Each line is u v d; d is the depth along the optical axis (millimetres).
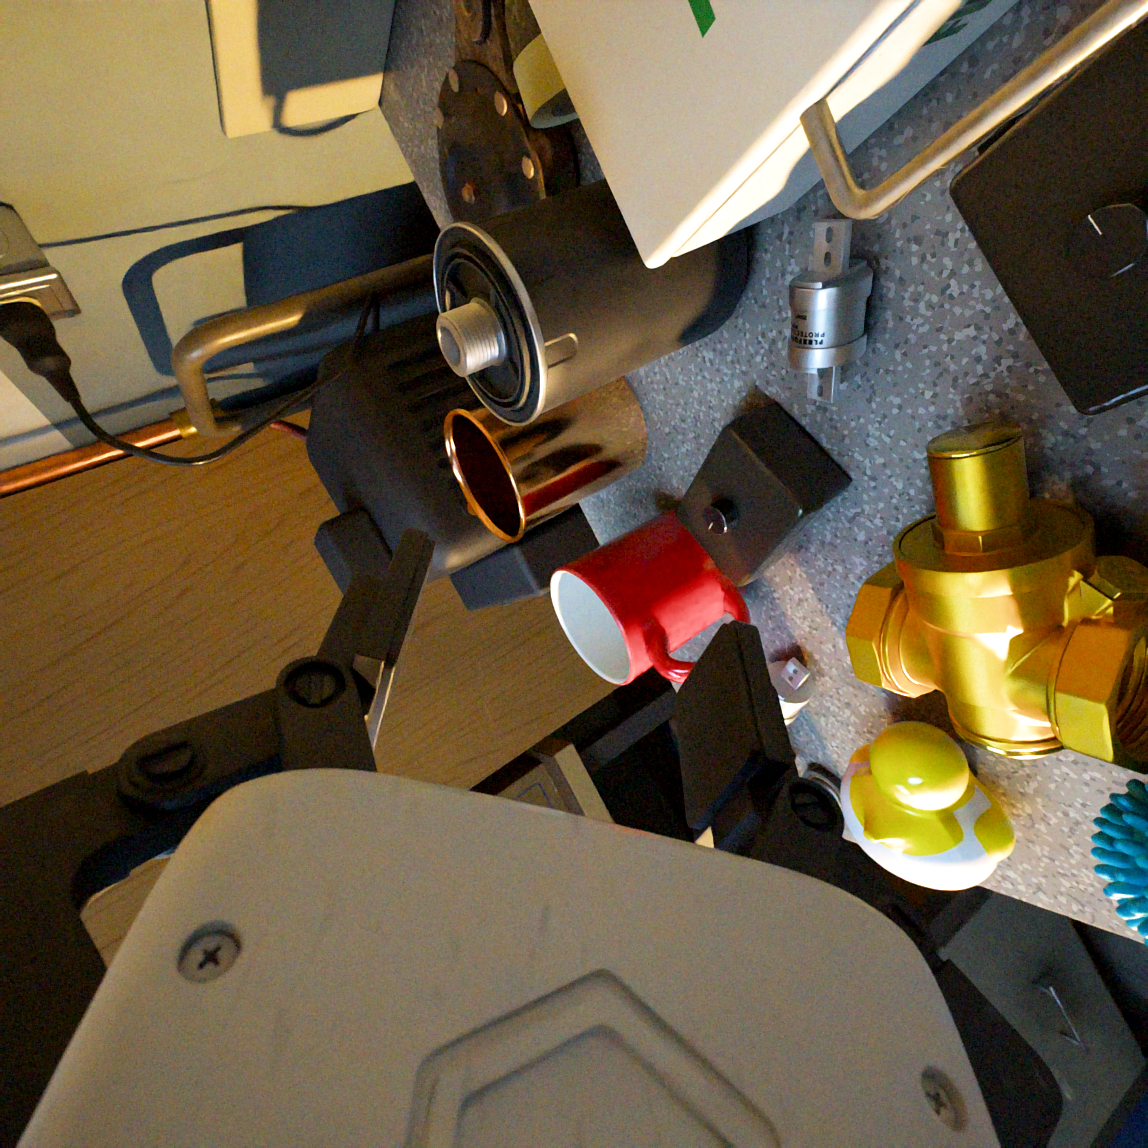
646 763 1796
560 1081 73
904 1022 90
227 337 573
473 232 260
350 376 592
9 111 410
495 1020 75
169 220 547
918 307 267
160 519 872
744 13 194
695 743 158
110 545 851
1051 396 246
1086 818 317
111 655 840
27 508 826
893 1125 81
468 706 994
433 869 84
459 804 91
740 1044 81
